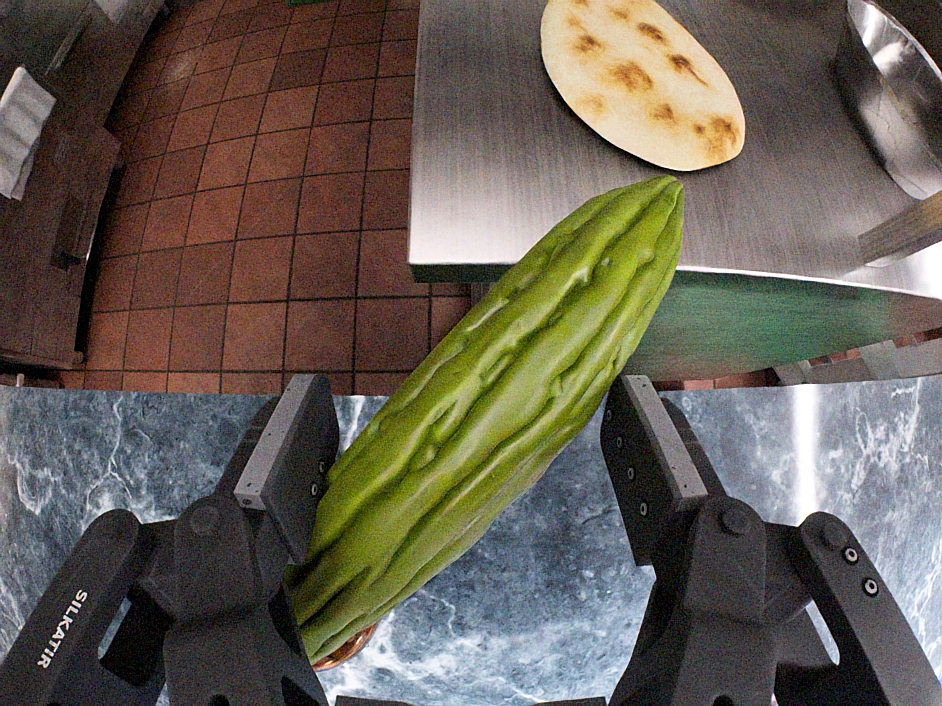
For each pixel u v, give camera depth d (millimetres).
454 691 184
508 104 244
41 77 727
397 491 80
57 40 807
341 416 207
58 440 208
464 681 185
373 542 78
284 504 69
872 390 201
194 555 51
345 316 1155
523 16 259
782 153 239
